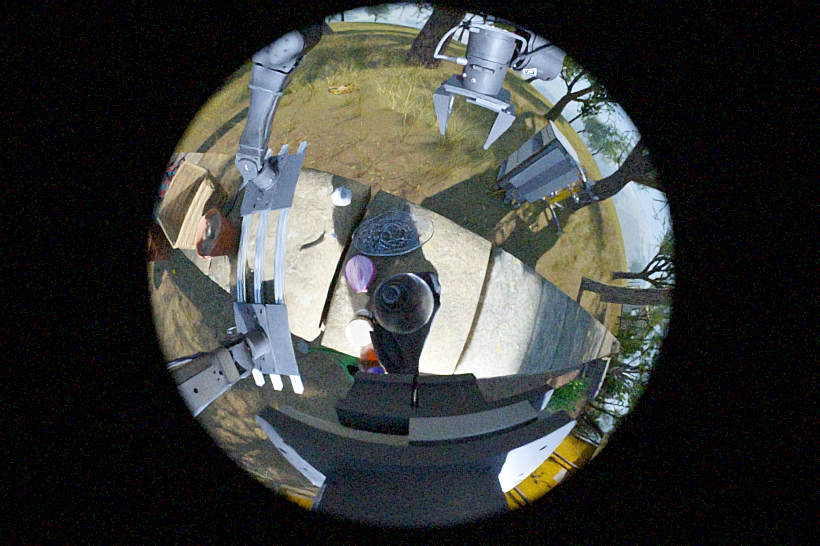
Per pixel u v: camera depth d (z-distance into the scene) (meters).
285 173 0.292
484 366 0.414
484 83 0.103
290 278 0.309
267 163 0.224
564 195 1.341
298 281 0.313
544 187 0.947
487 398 0.585
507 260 0.465
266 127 0.123
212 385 0.057
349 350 0.329
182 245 0.124
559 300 0.553
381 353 0.179
